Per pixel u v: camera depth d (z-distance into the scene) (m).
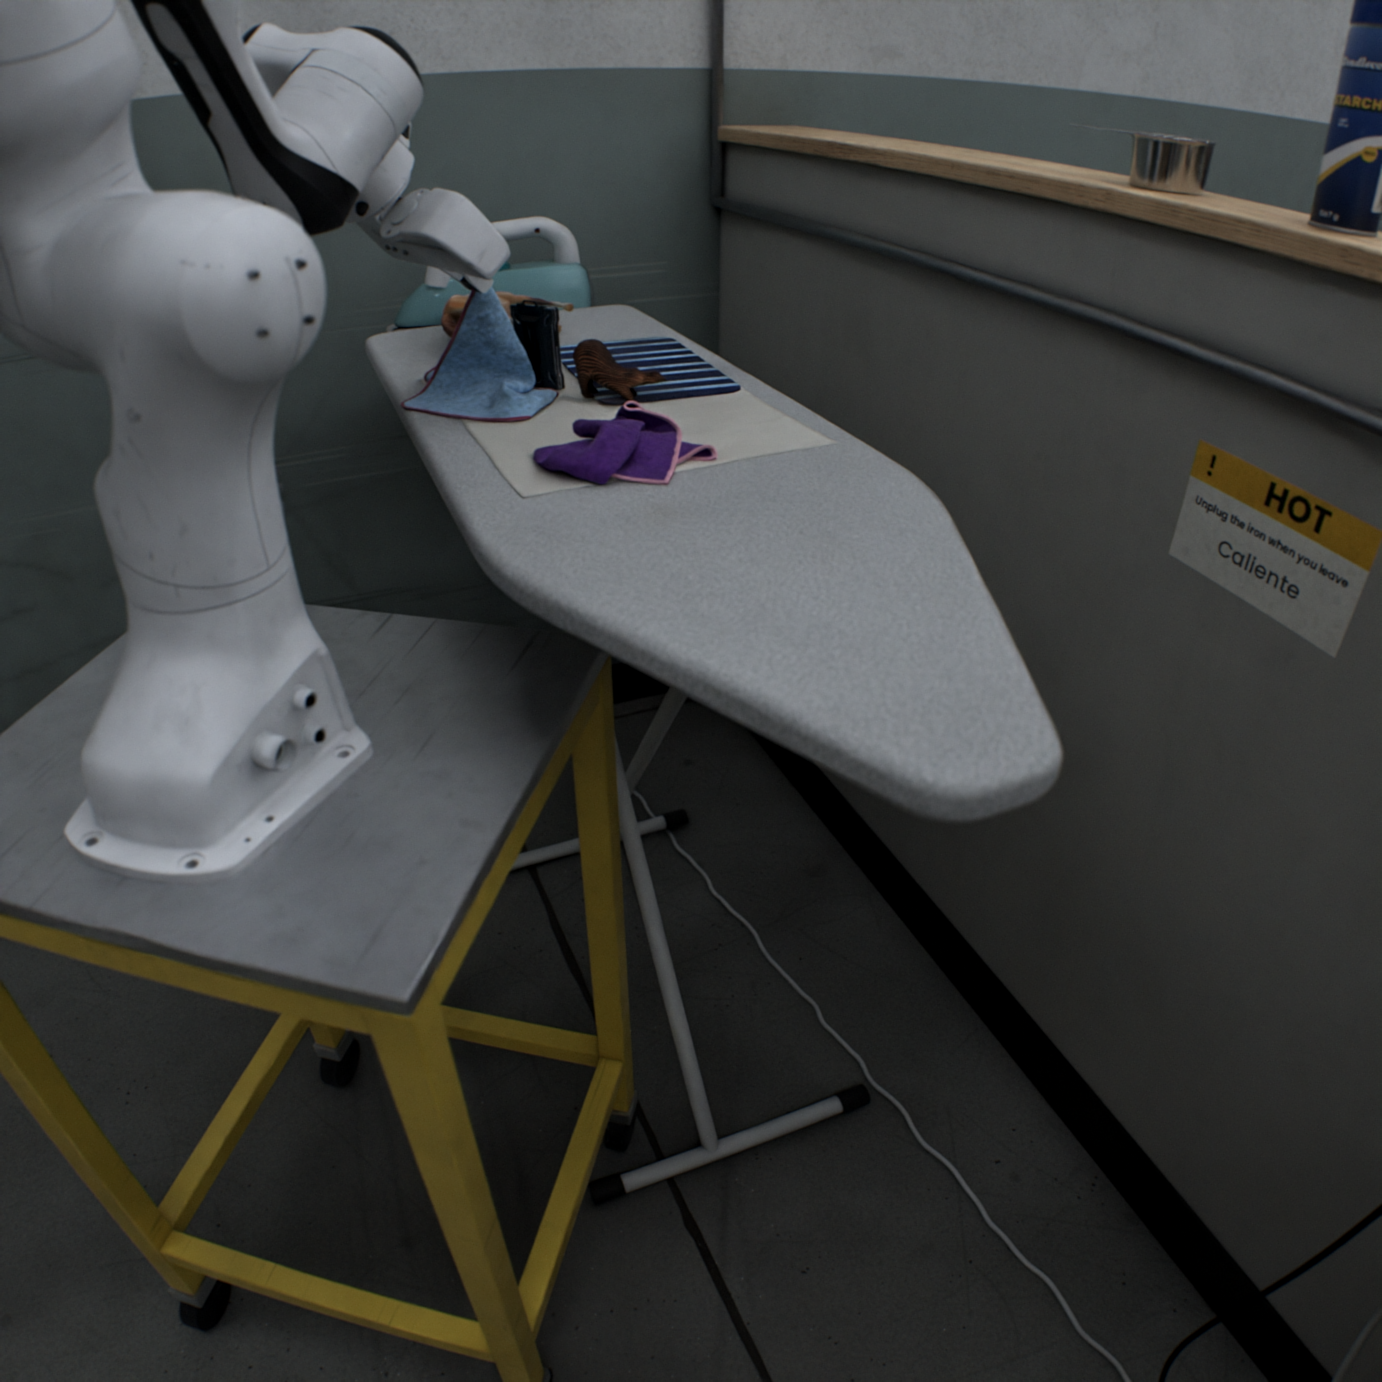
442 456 0.898
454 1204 0.657
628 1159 1.234
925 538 0.743
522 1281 0.906
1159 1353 0.997
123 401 0.498
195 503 0.555
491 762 0.694
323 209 0.698
